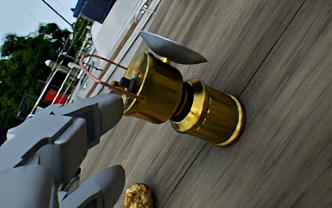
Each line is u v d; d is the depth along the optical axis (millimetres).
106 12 2292
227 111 207
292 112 173
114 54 2494
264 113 195
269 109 193
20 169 64
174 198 254
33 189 58
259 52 231
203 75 307
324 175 138
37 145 83
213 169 220
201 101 197
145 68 185
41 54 46279
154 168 319
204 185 222
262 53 227
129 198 275
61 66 9648
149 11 2191
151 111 184
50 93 7949
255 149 188
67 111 113
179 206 241
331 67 161
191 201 229
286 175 158
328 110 151
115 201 143
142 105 180
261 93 207
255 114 203
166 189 274
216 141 214
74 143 95
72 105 122
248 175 184
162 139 334
